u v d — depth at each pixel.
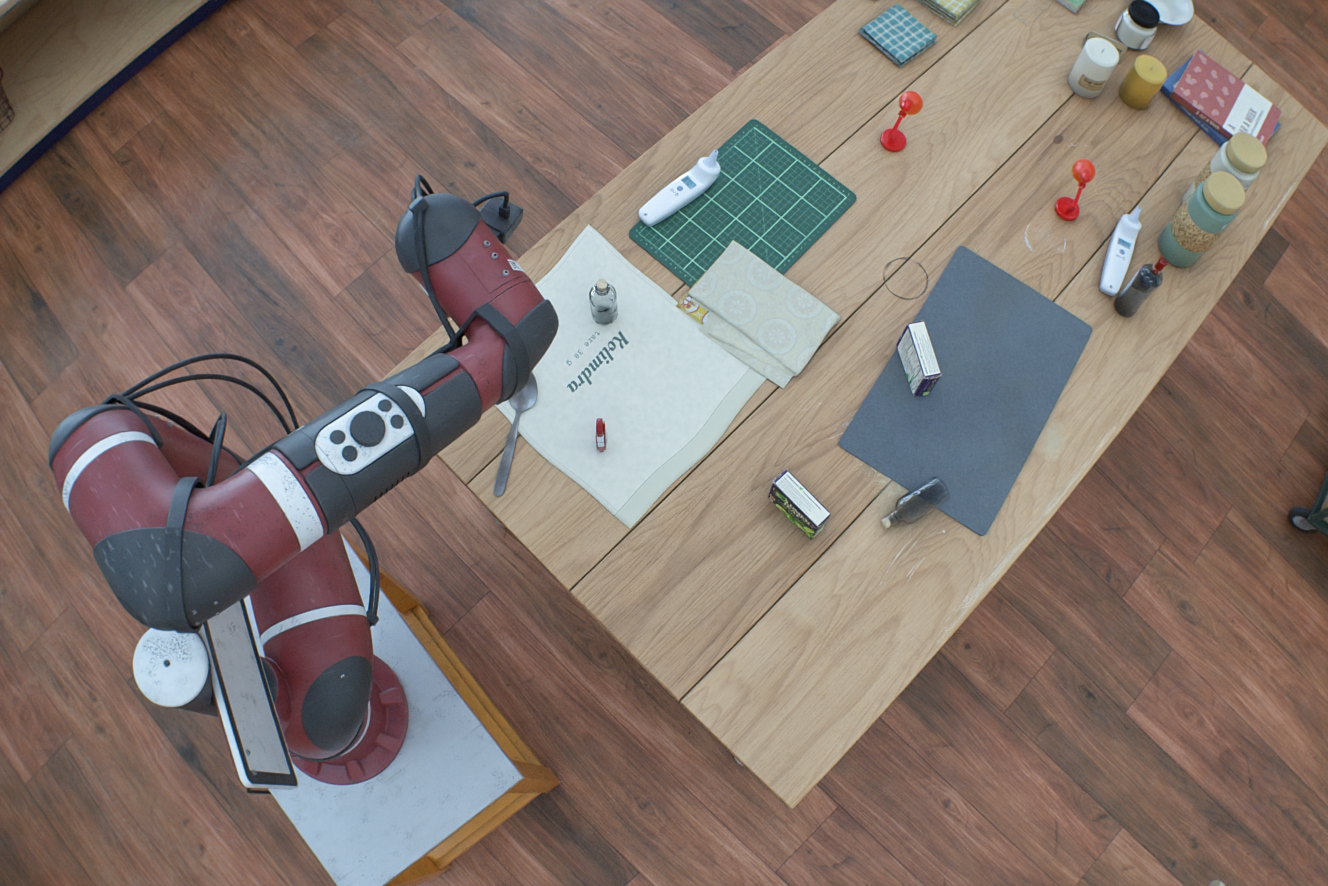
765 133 1.685
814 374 1.552
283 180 2.545
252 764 0.976
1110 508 2.303
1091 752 2.124
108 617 2.177
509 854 2.045
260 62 2.671
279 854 2.026
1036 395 1.545
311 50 2.682
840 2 1.786
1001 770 2.113
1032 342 1.573
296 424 1.216
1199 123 1.719
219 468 1.042
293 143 2.581
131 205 2.522
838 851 2.058
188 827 2.034
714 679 1.408
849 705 1.399
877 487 1.499
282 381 2.368
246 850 2.025
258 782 0.971
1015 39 1.772
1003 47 1.765
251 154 2.571
